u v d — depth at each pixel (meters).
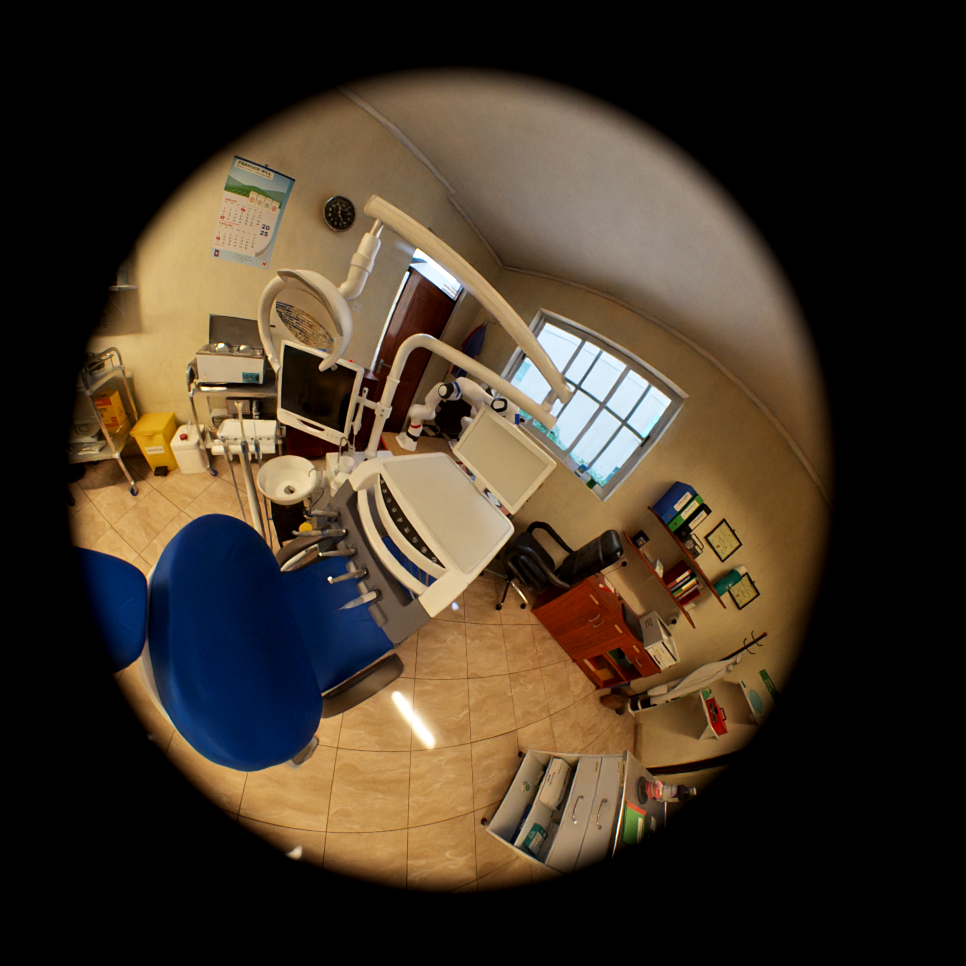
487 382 0.561
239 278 0.512
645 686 0.995
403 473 0.605
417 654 0.961
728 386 0.581
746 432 0.522
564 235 0.803
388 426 2.609
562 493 1.743
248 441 0.492
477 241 1.338
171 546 0.143
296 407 0.617
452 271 0.320
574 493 1.660
